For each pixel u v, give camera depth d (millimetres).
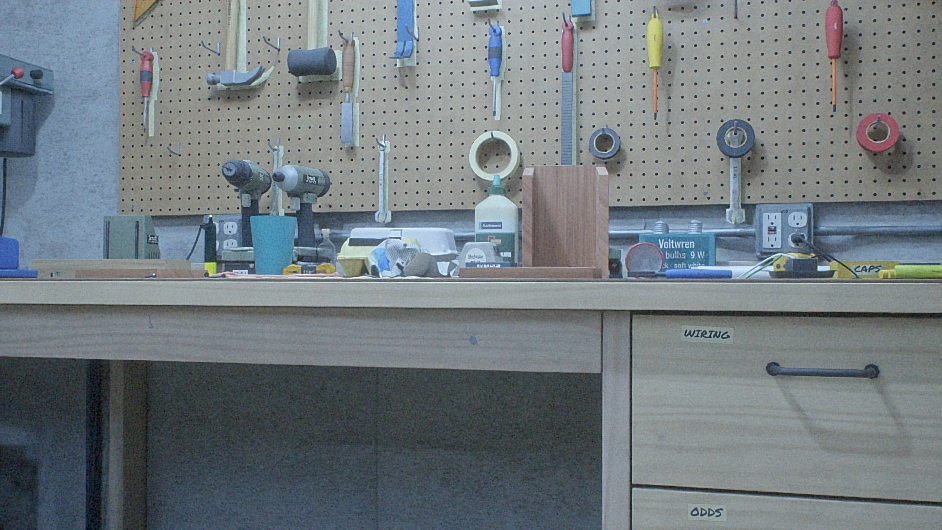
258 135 2090
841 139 1759
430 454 1998
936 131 1714
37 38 2282
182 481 2161
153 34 2166
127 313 1482
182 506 2161
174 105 2149
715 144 1821
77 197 2247
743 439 1226
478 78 1953
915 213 1745
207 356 1442
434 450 1996
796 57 1782
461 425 1980
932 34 1718
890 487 1177
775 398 1215
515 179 1929
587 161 1889
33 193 2281
